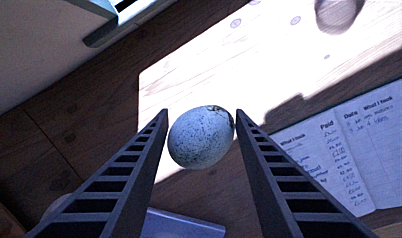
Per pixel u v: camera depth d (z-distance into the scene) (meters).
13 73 0.300
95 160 0.462
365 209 0.463
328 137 0.431
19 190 0.478
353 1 0.392
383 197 0.456
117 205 0.075
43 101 0.437
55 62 0.339
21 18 0.207
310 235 0.072
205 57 0.415
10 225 0.489
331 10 0.395
